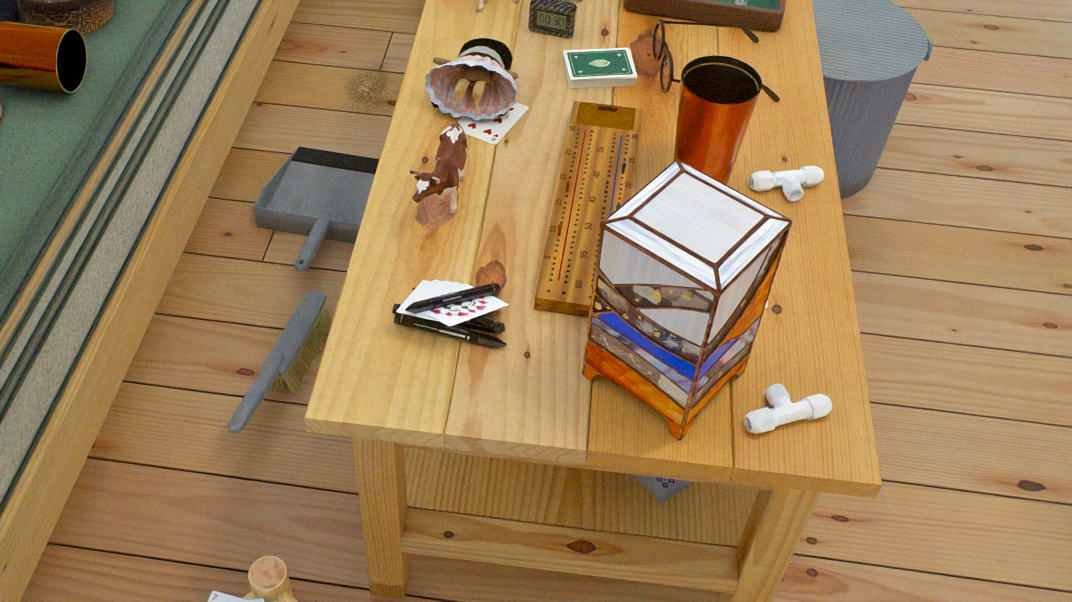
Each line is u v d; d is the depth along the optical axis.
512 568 1.430
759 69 1.472
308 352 1.651
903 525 1.482
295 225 1.834
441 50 1.491
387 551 1.314
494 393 1.093
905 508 1.500
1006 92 2.151
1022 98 2.135
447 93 1.392
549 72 1.461
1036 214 1.908
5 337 1.207
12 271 1.206
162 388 1.623
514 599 1.400
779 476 1.038
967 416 1.609
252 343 1.684
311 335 1.662
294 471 1.527
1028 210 1.915
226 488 1.507
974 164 1.997
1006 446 1.573
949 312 1.748
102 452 1.544
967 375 1.661
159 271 1.594
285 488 1.508
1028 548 1.461
